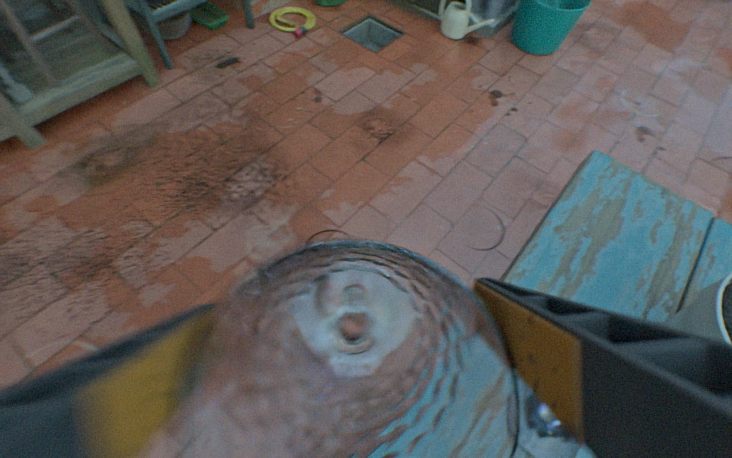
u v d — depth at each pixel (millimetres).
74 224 1173
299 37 1770
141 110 1456
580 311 74
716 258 363
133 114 1442
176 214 1220
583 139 1545
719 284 240
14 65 1355
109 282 1082
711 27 2112
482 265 1197
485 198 1344
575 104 1663
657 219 384
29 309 1025
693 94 1764
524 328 77
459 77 1708
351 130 1478
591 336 57
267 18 1851
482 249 1229
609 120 1621
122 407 62
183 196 1256
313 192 1304
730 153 1562
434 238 1239
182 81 1562
